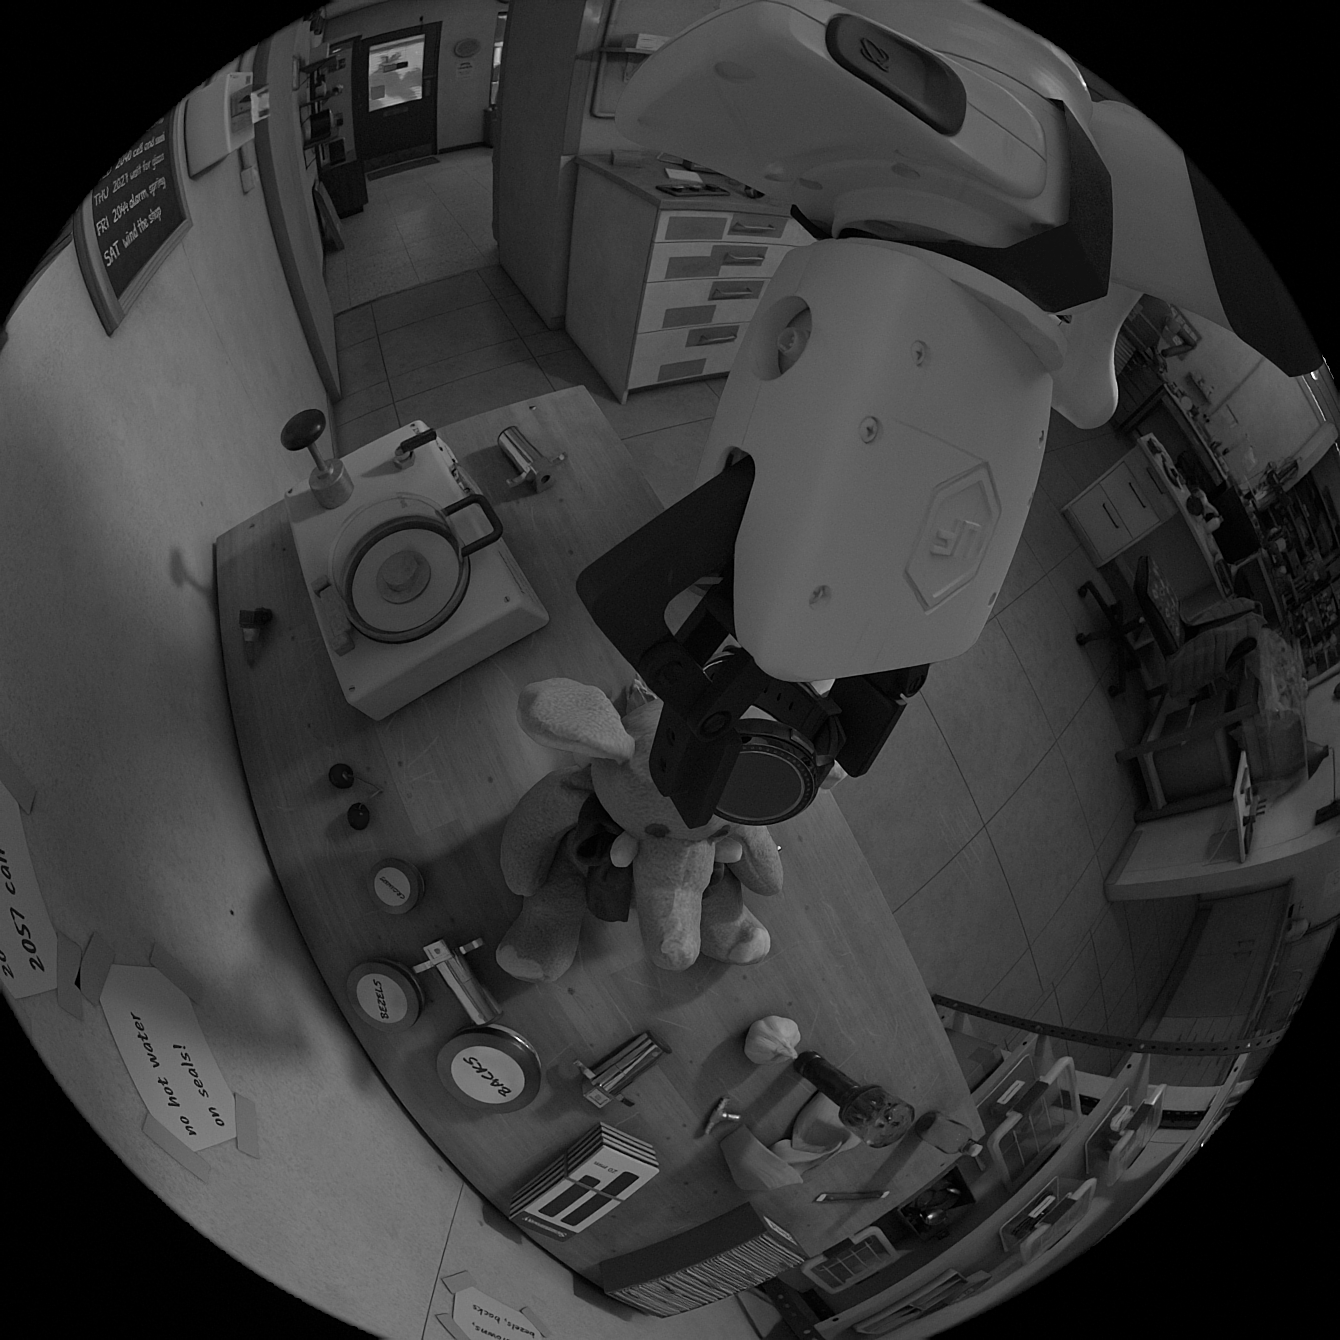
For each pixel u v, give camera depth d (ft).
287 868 1.106
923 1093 1.114
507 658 1.443
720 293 4.315
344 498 1.249
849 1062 1.154
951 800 4.623
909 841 4.402
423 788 1.277
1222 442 6.502
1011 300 0.201
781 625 0.324
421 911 1.158
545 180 3.947
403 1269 0.287
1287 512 4.589
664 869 0.811
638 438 5.502
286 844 1.130
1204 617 4.162
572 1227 0.707
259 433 2.175
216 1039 0.481
